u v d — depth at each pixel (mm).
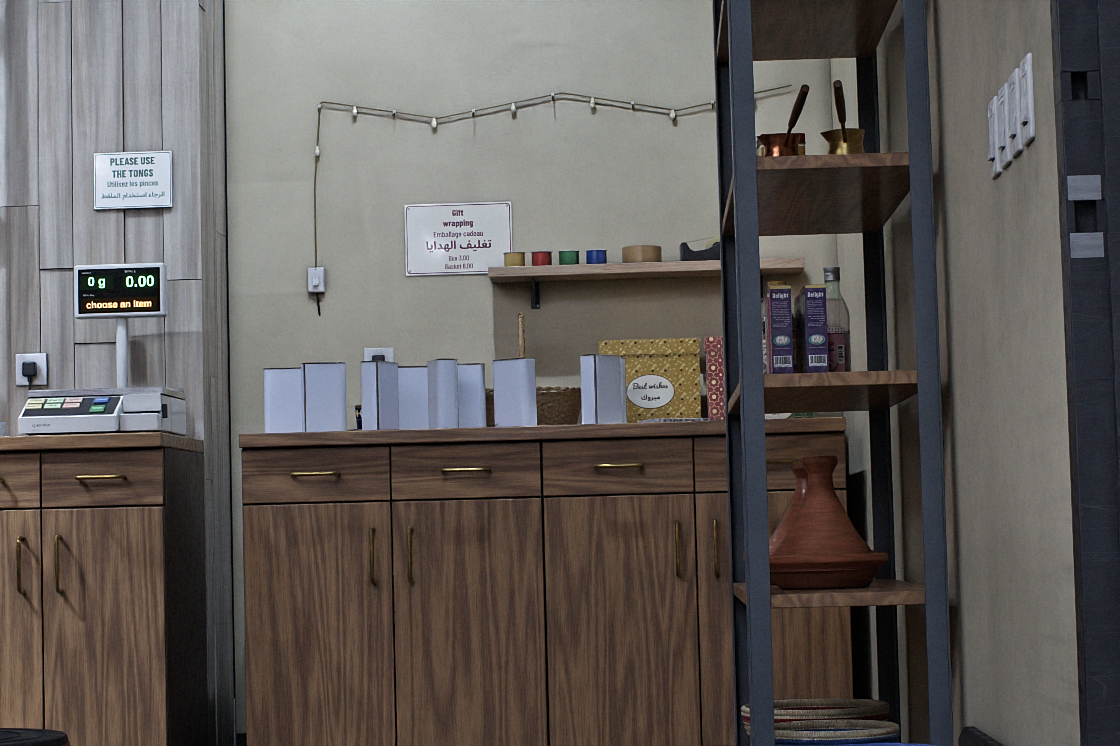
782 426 5583
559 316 6323
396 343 6338
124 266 5889
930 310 3924
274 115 6397
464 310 6336
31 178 6036
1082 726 2723
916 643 4599
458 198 6358
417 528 5625
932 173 3940
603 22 6374
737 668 4805
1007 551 3359
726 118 4885
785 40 4688
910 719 4748
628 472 5612
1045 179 2944
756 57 4852
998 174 3326
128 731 5417
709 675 5569
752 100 3962
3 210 6032
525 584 5604
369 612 5616
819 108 6331
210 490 6051
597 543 5603
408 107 6382
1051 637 2996
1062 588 2905
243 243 6376
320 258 6364
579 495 5986
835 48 4779
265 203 6381
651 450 5613
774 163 3958
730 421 4841
